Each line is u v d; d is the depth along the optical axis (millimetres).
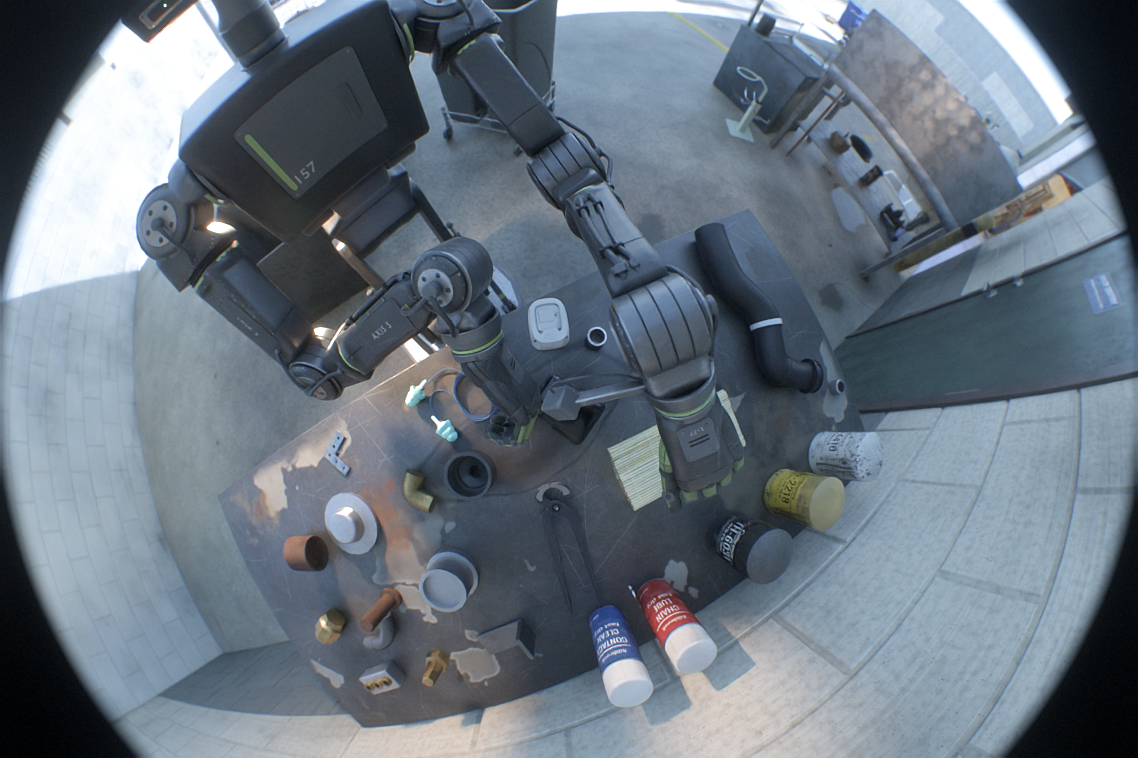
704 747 224
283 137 217
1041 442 157
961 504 268
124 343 1095
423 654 461
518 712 420
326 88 210
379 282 844
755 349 586
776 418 570
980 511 221
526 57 1039
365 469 506
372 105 276
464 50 261
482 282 294
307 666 768
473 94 1265
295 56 148
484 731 380
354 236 610
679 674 385
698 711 291
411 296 290
